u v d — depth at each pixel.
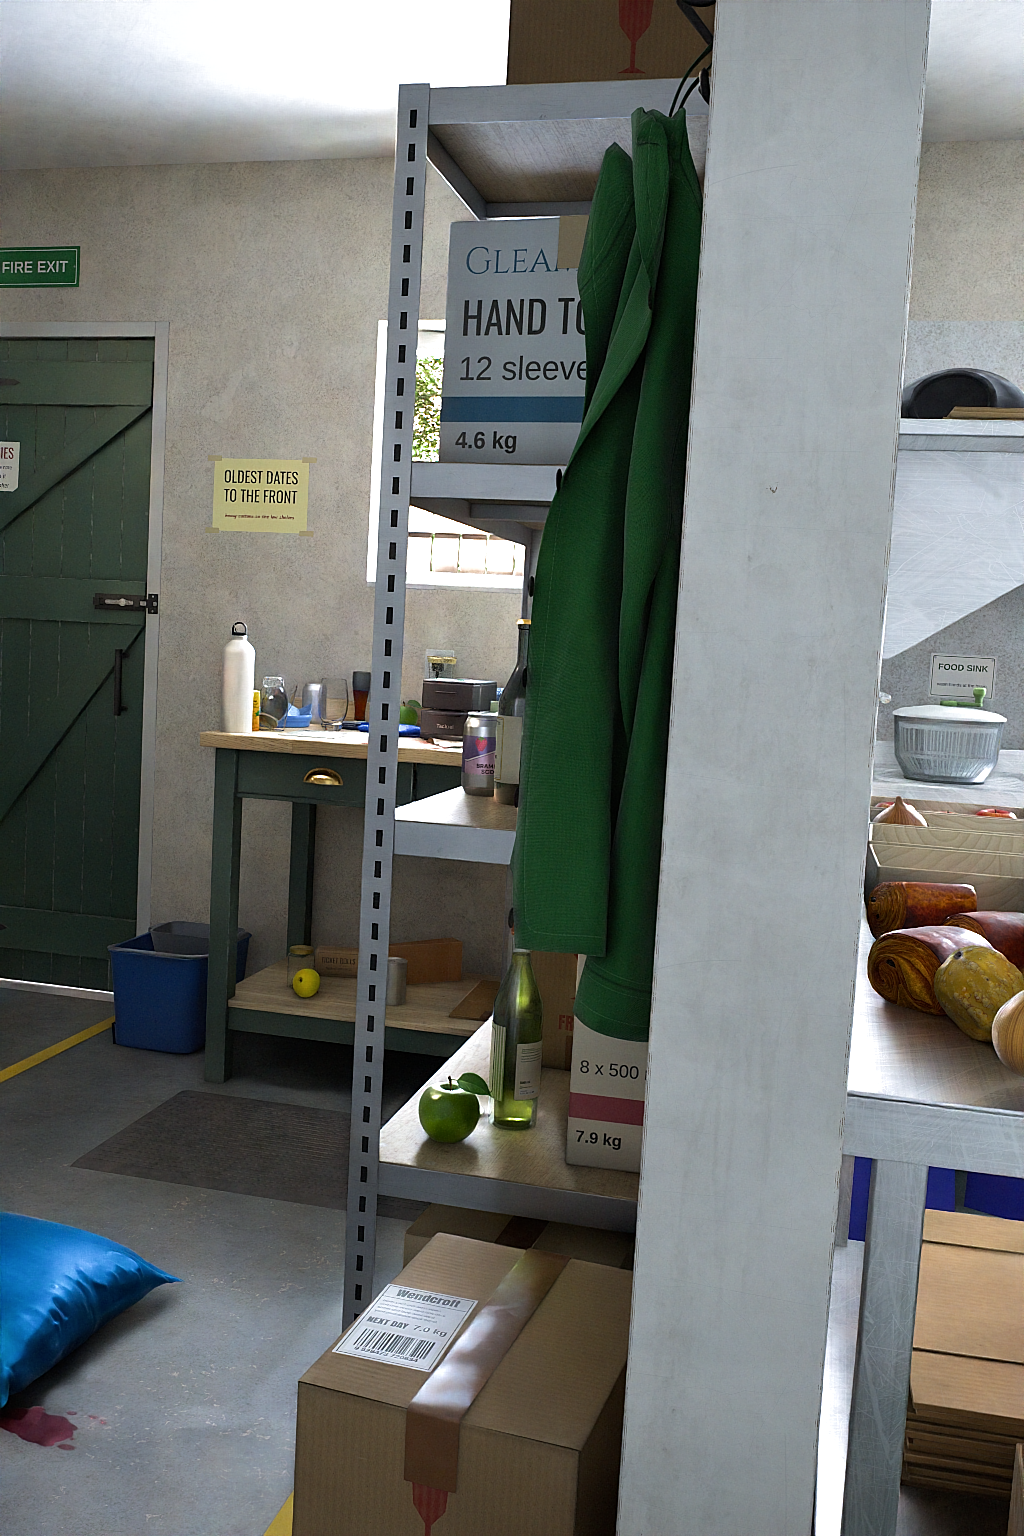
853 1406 0.947
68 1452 1.910
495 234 1.642
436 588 3.877
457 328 1.664
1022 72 3.042
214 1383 2.107
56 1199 2.742
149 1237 2.596
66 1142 3.044
